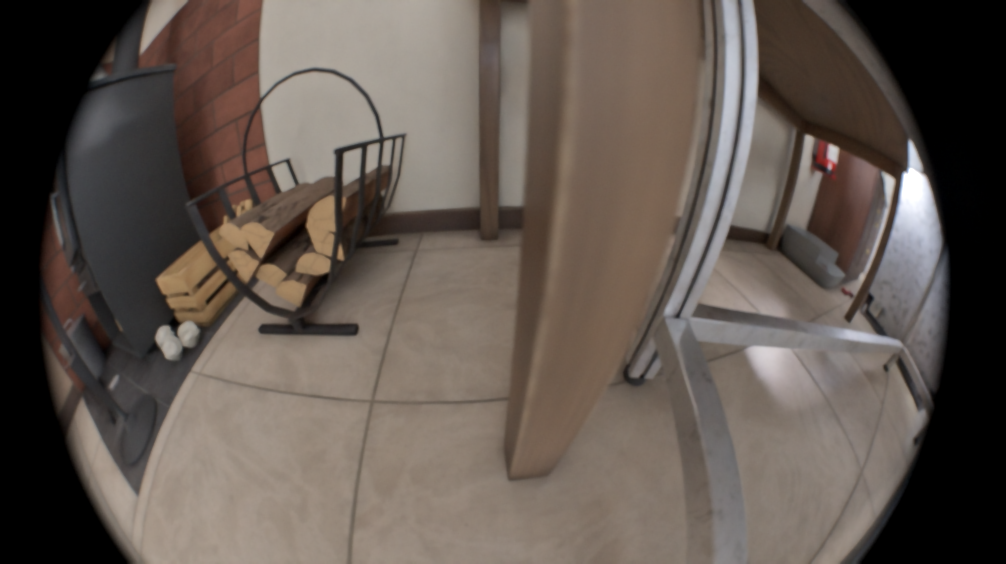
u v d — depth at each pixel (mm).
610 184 66
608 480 231
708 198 177
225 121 419
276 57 367
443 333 432
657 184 66
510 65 515
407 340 416
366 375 353
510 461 208
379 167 425
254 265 341
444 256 650
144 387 185
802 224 838
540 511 209
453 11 405
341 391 325
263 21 264
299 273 398
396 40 437
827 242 681
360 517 188
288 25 313
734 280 584
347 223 422
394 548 166
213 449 187
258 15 237
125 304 170
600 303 92
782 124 517
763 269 660
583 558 159
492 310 482
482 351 401
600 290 89
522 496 225
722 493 98
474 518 204
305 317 451
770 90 397
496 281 560
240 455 201
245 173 367
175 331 350
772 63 245
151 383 205
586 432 286
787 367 306
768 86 390
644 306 96
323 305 484
